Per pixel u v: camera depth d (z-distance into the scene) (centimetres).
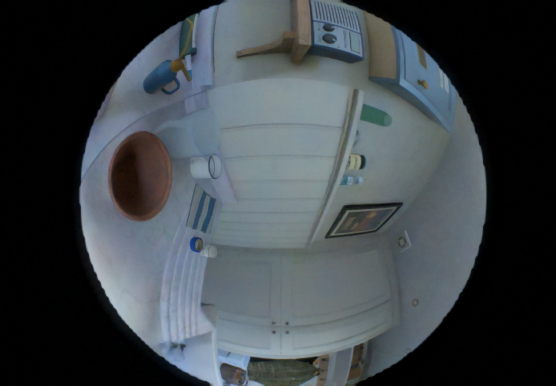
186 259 27.4
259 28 11.3
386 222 96.2
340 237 111.7
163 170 14.5
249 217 71.0
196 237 32.9
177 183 26.9
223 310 68.2
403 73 8.8
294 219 72.4
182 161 28.3
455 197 24.2
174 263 21.9
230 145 38.3
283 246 107.2
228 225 79.4
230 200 56.4
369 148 43.7
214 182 47.8
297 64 23.1
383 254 97.8
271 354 40.0
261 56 20.6
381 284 76.9
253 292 84.0
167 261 19.7
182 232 28.0
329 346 42.6
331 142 37.7
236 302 76.0
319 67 23.2
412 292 44.4
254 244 104.6
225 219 73.6
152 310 7.1
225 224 78.5
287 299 79.6
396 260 83.6
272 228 80.8
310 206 63.3
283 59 21.8
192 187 34.1
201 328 19.2
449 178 30.0
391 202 72.2
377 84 23.0
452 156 23.1
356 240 113.3
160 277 15.2
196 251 31.0
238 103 28.1
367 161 48.7
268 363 44.8
